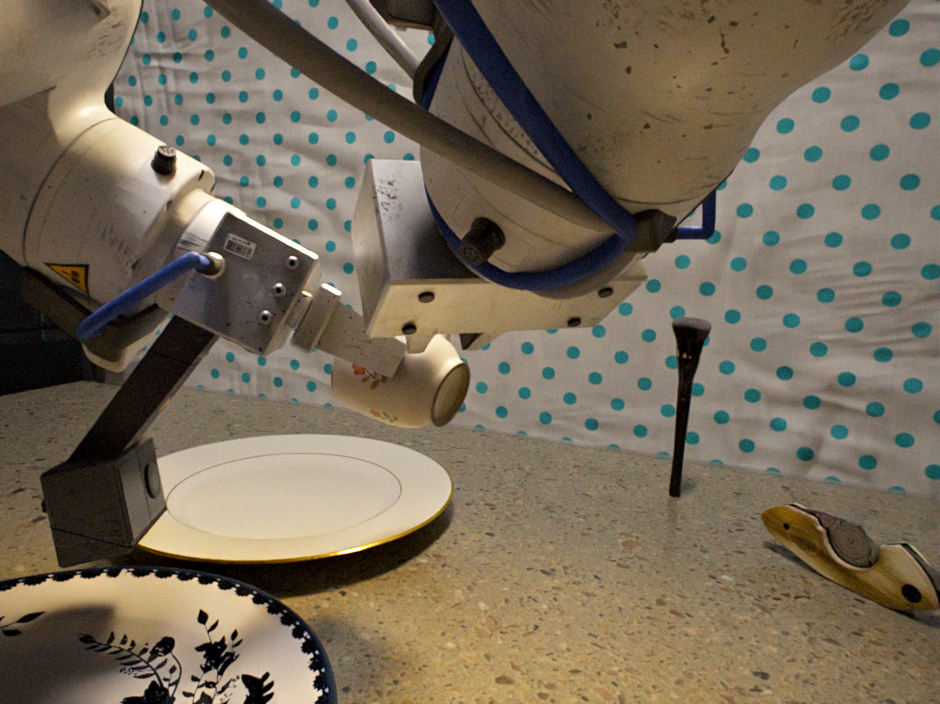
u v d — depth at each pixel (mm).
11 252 295
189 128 871
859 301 615
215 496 519
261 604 341
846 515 563
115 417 315
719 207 648
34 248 288
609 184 155
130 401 317
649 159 149
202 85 854
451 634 359
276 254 288
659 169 152
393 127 123
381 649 343
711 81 128
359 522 480
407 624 367
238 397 887
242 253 285
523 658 341
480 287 227
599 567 445
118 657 319
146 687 298
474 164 134
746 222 641
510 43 147
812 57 123
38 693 293
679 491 584
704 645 361
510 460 667
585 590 413
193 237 302
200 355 325
